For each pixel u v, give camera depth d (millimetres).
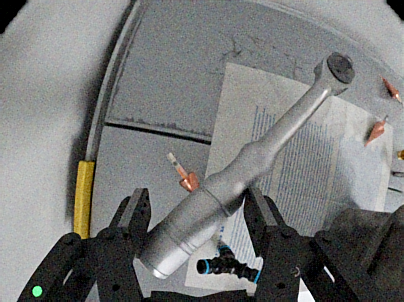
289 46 242
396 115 256
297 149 249
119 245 71
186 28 235
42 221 214
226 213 109
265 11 237
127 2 277
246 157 117
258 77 242
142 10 241
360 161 255
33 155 184
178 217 104
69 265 60
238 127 245
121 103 238
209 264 190
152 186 245
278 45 241
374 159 256
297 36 241
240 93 243
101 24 237
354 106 250
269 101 245
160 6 231
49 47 153
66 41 179
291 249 70
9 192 145
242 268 197
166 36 235
